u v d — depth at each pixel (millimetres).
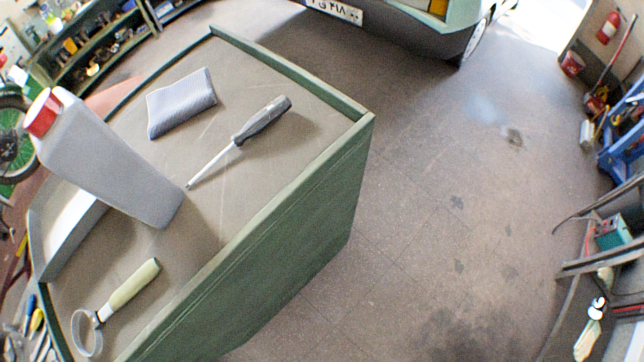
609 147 1039
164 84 398
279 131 334
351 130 300
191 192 305
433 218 1194
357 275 1108
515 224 1150
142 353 220
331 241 697
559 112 1471
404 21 1084
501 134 1380
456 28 998
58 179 315
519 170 1276
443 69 1615
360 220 1208
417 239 1158
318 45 1745
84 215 259
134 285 244
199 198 301
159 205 255
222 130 341
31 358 229
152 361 260
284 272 508
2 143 501
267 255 347
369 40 1757
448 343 952
